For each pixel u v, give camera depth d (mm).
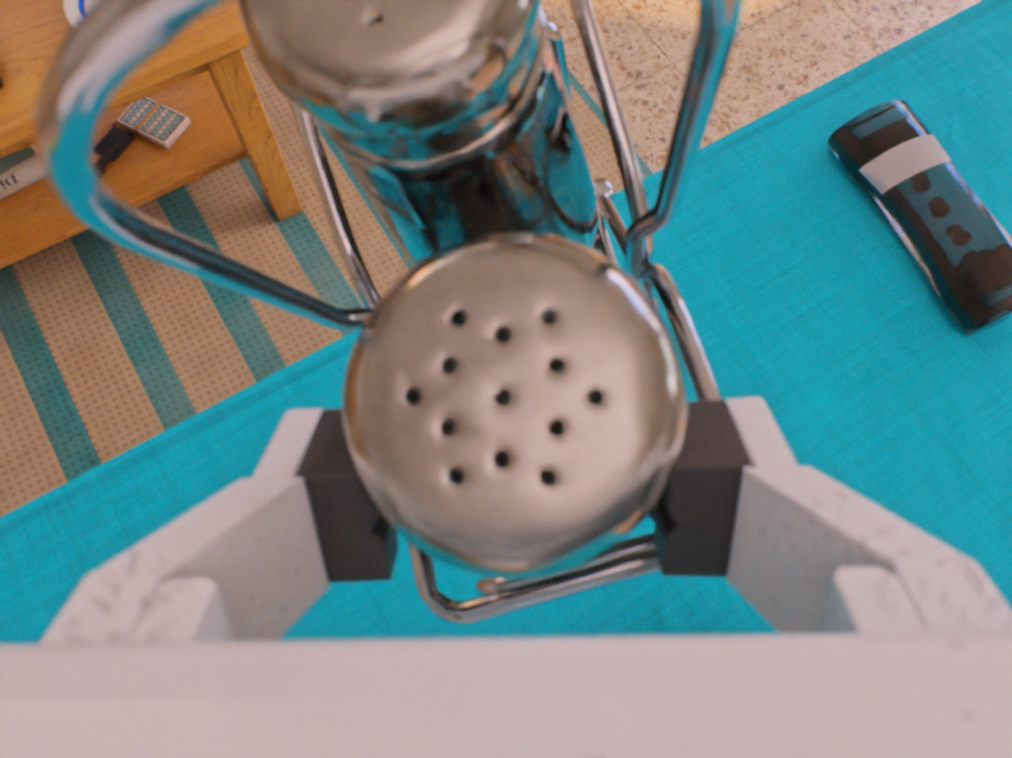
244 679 53
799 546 80
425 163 102
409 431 76
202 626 68
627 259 139
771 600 87
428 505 75
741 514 87
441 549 76
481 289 76
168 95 1241
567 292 75
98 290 1273
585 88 1471
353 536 92
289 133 1402
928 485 381
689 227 430
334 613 348
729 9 59
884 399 397
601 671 52
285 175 1238
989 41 489
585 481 73
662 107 1462
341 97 84
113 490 365
